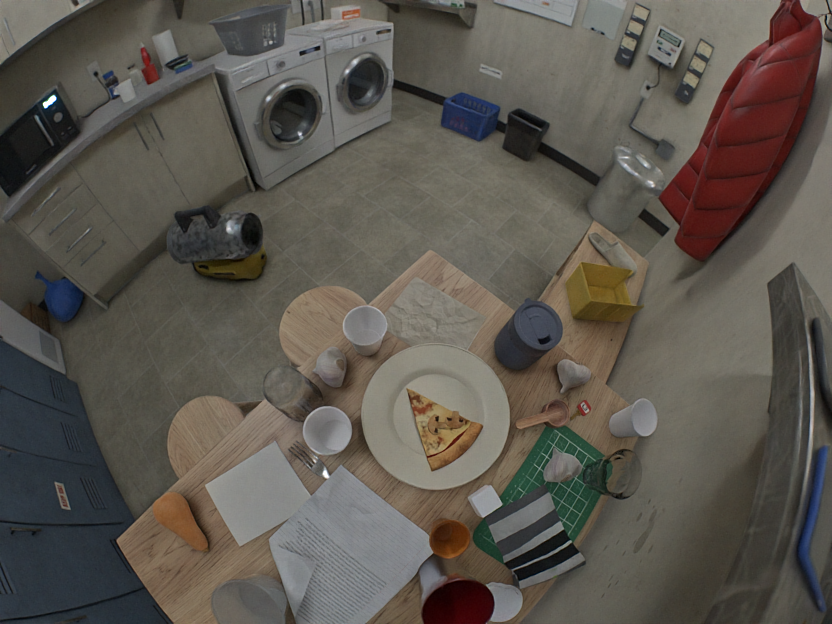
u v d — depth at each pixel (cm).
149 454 104.0
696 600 11.6
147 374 123.0
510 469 45.9
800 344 8.9
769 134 25.1
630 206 154.5
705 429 31.1
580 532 39.1
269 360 130.5
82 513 60.2
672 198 64.5
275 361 130.3
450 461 44.7
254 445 47.0
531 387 53.2
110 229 118.3
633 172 137.5
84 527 56.0
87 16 60.7
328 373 48.6
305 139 174.7
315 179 191.4
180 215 118.4
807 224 20.1
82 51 73.3
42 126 61.5
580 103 166.3
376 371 52.1
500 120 224.0
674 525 24.2
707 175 42.6
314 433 45.6
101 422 107.5
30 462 50.9
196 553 35.8
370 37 155.8
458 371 53.3
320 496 43.0
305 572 36.2
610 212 167.6
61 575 30.9
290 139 168.4
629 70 124.0
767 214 34.3
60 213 88.8
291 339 88.1
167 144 119.0
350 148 210.1
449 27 186.2
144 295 145.3
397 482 45.1
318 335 89.3
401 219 173.5
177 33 111.3
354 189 186.2
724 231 46.1
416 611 33.6
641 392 59.7
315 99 159.0
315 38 134.2
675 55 89.3
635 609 18.0
